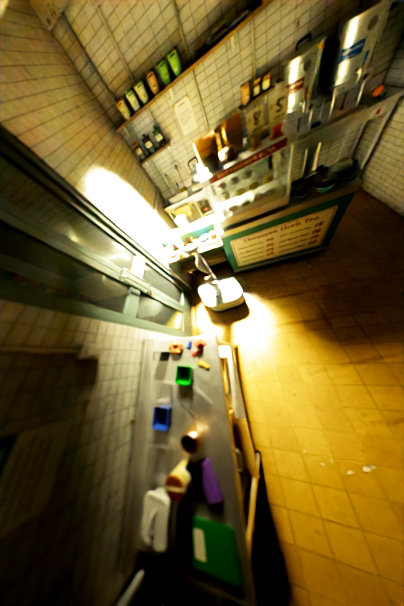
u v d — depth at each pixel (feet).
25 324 1.834
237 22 3.481
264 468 3.845
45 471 1.636
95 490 1.981
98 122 4.409
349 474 3.283
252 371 4.933
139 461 2.519
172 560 1.970
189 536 1.972
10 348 1.641
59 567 1.550
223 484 2.094
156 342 3.703
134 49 3.957
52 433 1.765
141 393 2.942
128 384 2.858
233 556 1.756
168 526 1.992
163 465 2.487
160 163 6.262
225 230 4.445
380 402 3.554
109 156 4.420
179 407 2.794
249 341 5.397
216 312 6.500
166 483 2.039
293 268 5.956
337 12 3.626
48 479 1.639
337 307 4.762
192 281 7.495
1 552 1.300
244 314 5.934
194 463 2.331
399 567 2.643
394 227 5.123
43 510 1.561
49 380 1.884
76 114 3.675
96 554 1.820
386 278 4.579
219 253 6.100
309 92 4.256
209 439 2.389
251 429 4.291
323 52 3.815
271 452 3.922
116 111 4.921
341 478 3.302
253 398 4.597
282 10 3.581
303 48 3.719
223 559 1.776
